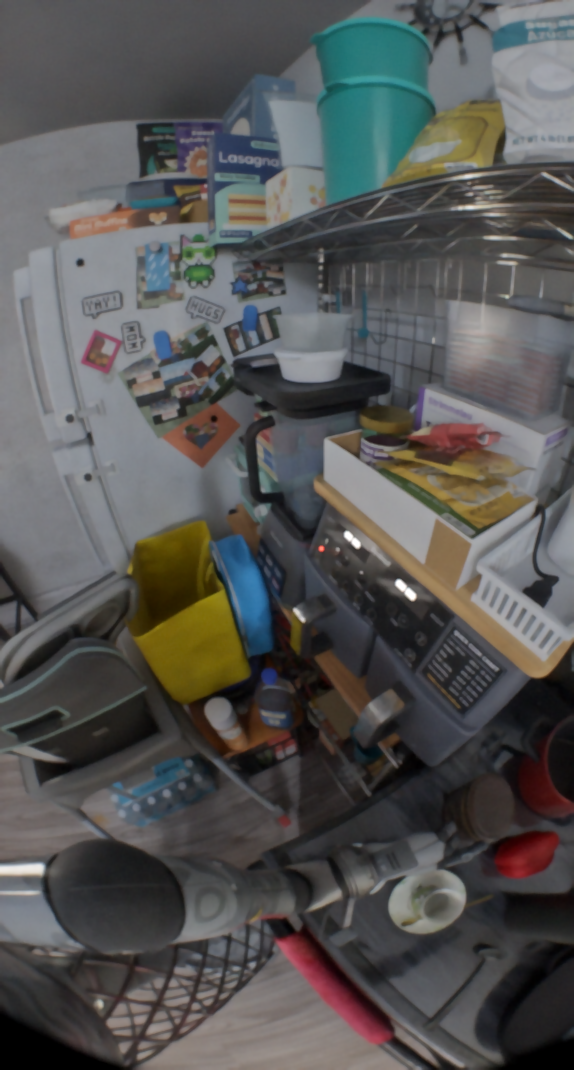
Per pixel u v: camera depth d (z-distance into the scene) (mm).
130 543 919
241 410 923
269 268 769
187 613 601
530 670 235
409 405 787
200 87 661
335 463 462
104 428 746
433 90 354
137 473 844
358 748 668
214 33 369
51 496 1408
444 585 321
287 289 822
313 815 886
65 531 1519
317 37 214
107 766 452
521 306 269
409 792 370
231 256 709
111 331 654
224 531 1078
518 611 249
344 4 270
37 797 345
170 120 859
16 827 565
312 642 546
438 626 348
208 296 733
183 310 719
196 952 176
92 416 713
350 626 476
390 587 411
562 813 257
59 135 656
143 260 612
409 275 649
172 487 917
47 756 402
